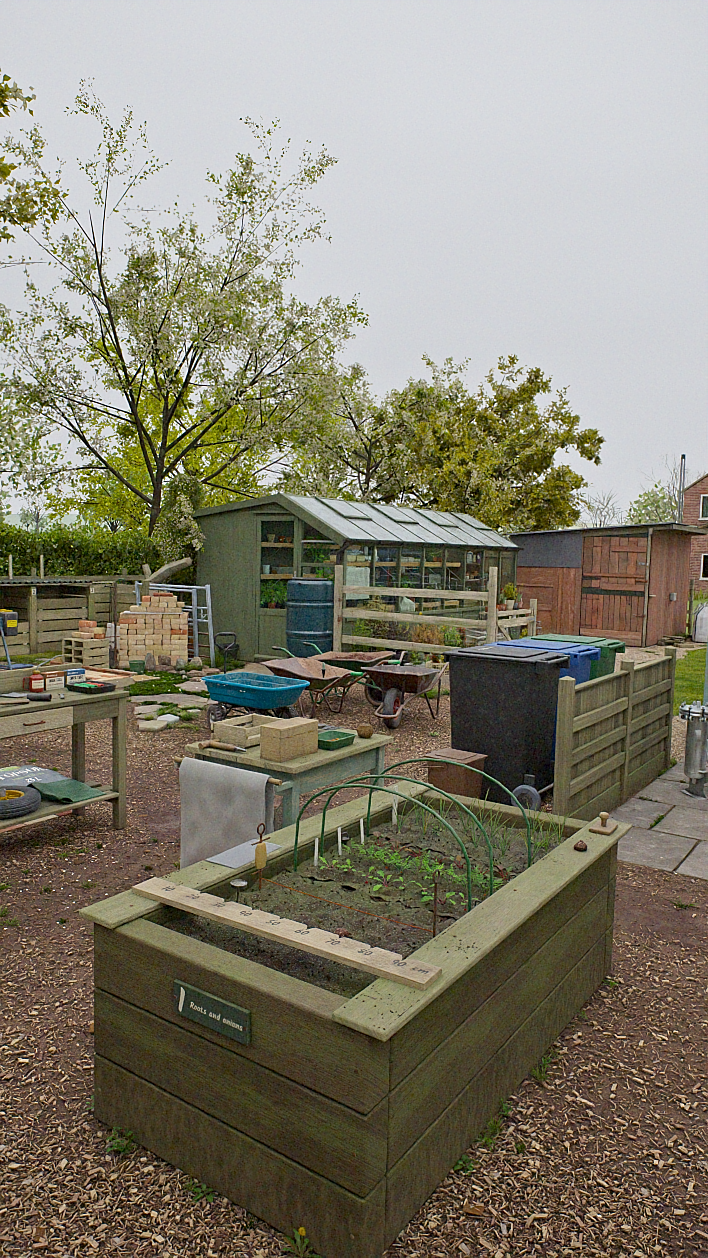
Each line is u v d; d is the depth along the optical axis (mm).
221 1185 2161
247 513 12479
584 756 5048
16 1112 2481
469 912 2461
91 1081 2632
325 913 2579
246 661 12685
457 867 3020
